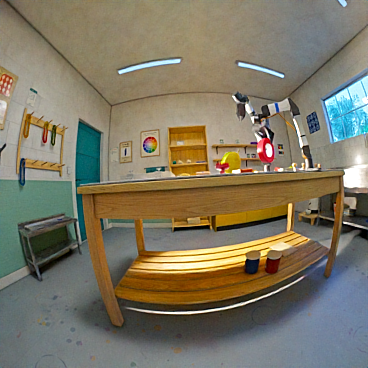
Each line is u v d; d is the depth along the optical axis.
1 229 0.489
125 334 0.576
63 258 1.395
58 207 1.568
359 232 0.617
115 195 0.651
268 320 0.539
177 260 1.213
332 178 0.570
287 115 2.898
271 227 2.304
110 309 0.634
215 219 2.653
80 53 1.332
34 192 1.096
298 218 2.327
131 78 2.441
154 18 1.132
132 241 2.399
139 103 3.284
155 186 0.602
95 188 0.618
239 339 0.485
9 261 0.498
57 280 0.906
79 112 2.033
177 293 0.760
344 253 0.597
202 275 0.940
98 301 0.843
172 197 0.636
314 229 1.538
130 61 1.944
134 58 1.892
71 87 1.653
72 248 1.745
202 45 1.701
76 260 1.449
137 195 0.644
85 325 0.540
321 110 1.547
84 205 0.638
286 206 2.528
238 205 0.619
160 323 0.719
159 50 1.799
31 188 1.044
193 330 0.644
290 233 1.263
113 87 2.591
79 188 0.624
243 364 0.301
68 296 0.760
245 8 0.815
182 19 1.184
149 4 0.884
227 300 0.888
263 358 0.283
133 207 0.646
